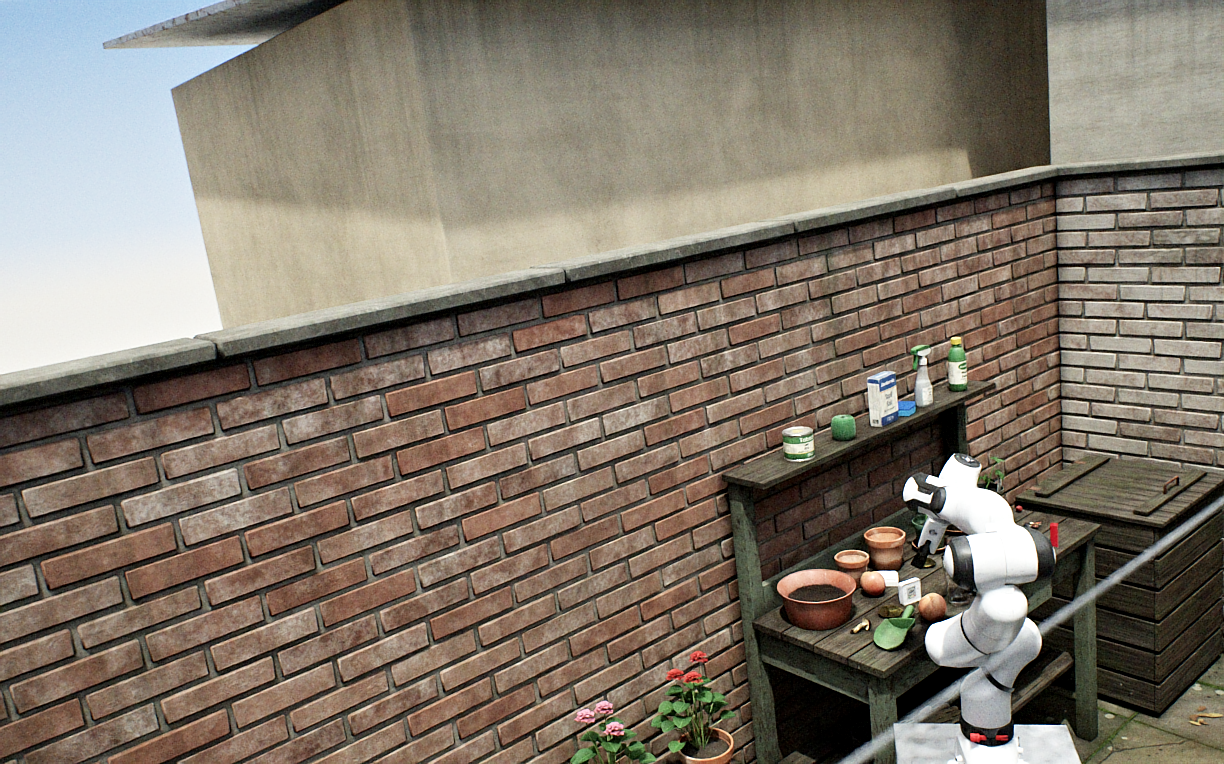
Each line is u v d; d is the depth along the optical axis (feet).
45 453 6.121
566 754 9.007
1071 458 14.215
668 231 14.626
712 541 9.962
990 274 12.677
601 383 8.868
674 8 14.288
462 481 8.025
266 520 7.052
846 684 9.357
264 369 6.929
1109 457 13.525
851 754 10.496
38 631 6.206
